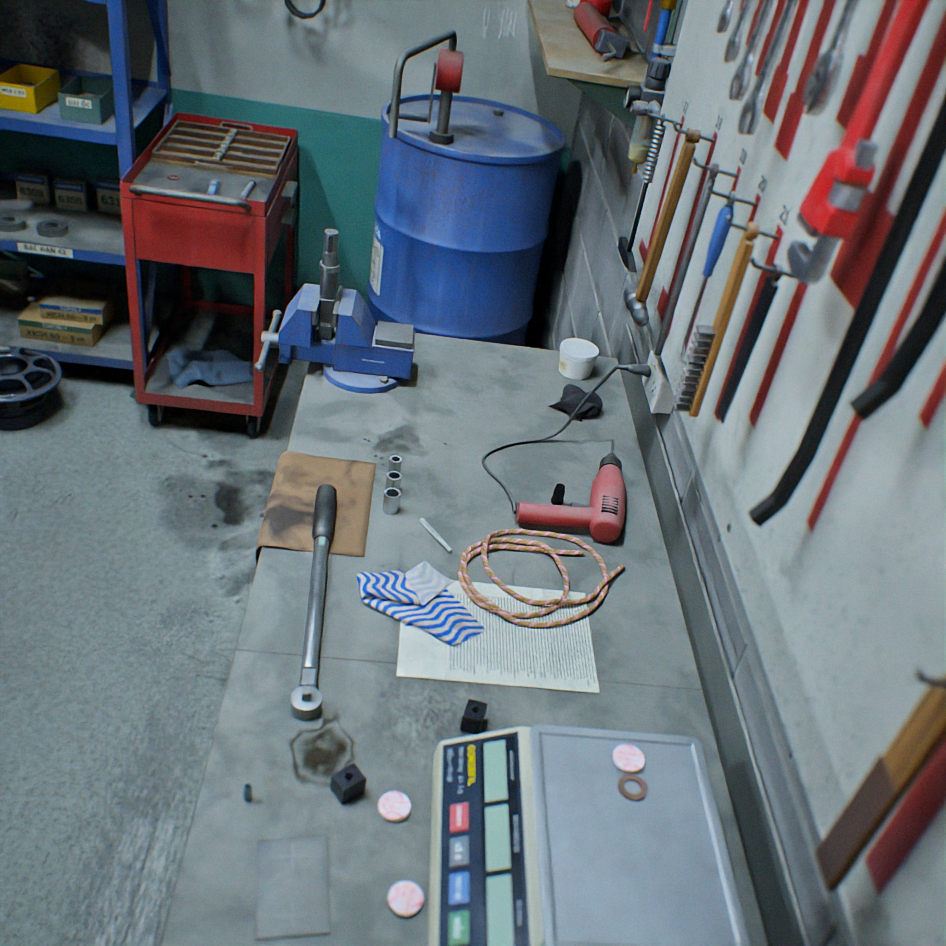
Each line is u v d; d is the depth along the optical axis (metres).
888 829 0.812
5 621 2.441
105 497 2.875
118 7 2.594
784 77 1.235
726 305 1.240
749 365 1.249
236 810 1.165
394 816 1.182
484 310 3.026
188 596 2.607
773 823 1.162
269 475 3.080
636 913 1.030
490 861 1.084
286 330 1.895
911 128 0.900
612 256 2.458
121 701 2.301
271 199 2.798
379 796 1.212
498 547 1.622
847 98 1.044
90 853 1.989
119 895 1.929
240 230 2.748
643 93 1.924
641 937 1.009
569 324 2.987
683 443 1.712
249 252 2.789
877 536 0.882
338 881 1.113
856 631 0.901
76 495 2.862
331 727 1.285
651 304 1.777
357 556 1.562
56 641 2.415
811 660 0.985
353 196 3.429
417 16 3.086
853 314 0.883
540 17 2.468
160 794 2.121
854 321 0.879
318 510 1.589
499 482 1.776
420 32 3.114
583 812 1.121
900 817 0.796
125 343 3.314
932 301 0.754
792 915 1.079
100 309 3.226
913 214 0.811
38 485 2.872
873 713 0.855
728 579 1.423
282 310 3.620
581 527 1.714
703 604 1.478
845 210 0.915
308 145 3.319
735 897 1.060
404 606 1.475
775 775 1.182
